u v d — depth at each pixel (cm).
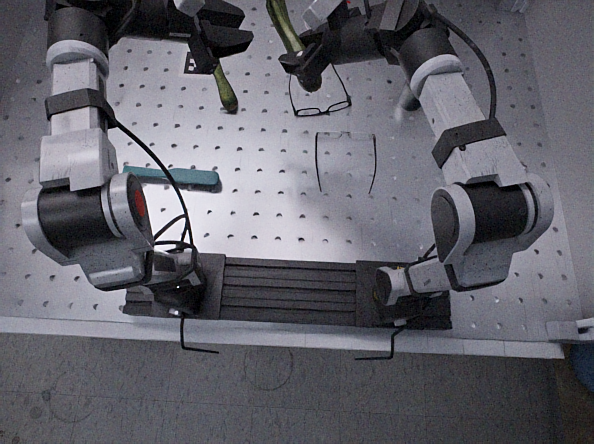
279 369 143.5
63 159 35.2
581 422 130.8
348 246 84.4
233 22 58.0
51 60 39.3
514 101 97.7
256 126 93.6
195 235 84.4
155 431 136.0
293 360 144.7
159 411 138.0
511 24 105.9
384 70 99.8
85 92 37.9
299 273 78.1
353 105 96.2
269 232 85.0
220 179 88.8
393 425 138.3
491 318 80.1
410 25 44.9
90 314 78.5
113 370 142.1
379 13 47.9
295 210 86.8
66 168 34.9
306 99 96.4
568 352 138.1
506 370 145.2
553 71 93.8
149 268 43.0
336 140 92.8
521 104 97.4
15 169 88.5
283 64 63.6
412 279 55.2
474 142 37.8
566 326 76.3
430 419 139.2
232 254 83.2
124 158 90.0
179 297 66.8
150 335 77.7
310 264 78.8
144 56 99.6
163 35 50.0
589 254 79.6
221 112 94.6
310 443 135.9
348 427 137.8
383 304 65.1
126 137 91.8
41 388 139.5
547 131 95.0
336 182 89.3
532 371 145.3
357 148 92.3
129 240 37.6
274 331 78.5
